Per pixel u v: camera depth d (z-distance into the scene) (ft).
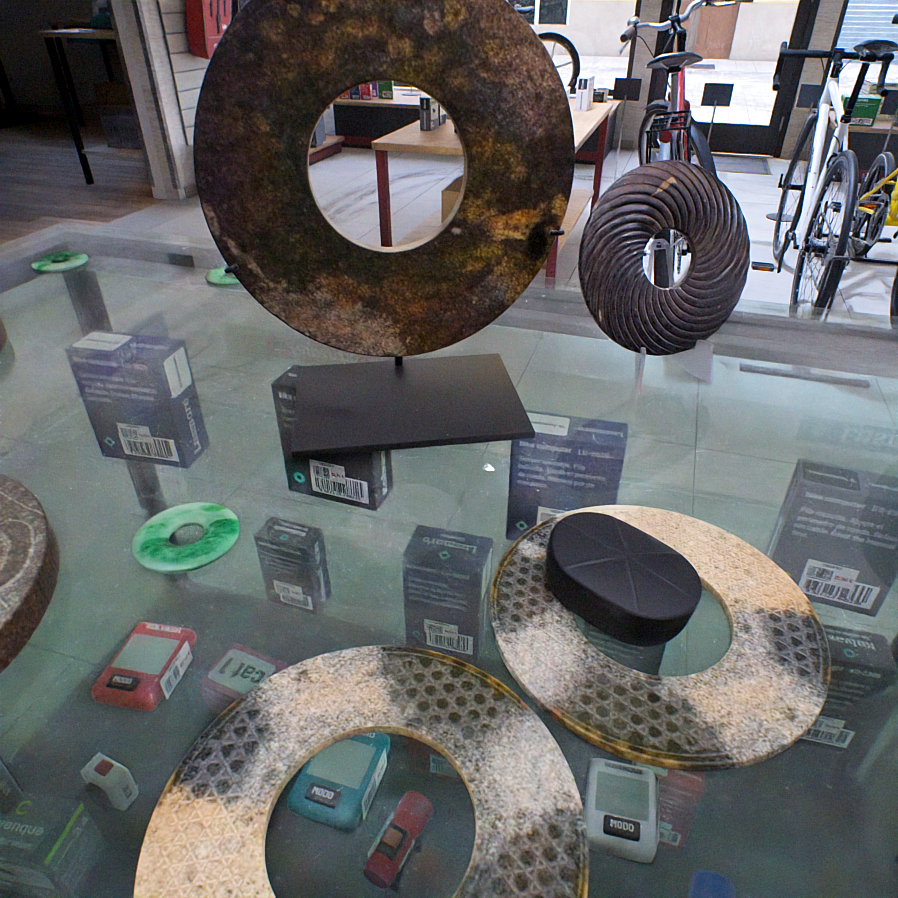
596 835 1.231
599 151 12.232
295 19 1.138
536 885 0.658
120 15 12.395
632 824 1.228
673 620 0.854
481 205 1.337
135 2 12.176
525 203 1.348
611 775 1.320
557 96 1.260
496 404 1.403
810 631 0.918
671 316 1.483
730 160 17.502
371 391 1.446
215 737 0.785
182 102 13.616
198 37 13.257
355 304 1.399
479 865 0.672
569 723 0.803
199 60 13.868
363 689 0.839
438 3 1.158
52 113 23.510
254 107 1.194
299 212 1.292
